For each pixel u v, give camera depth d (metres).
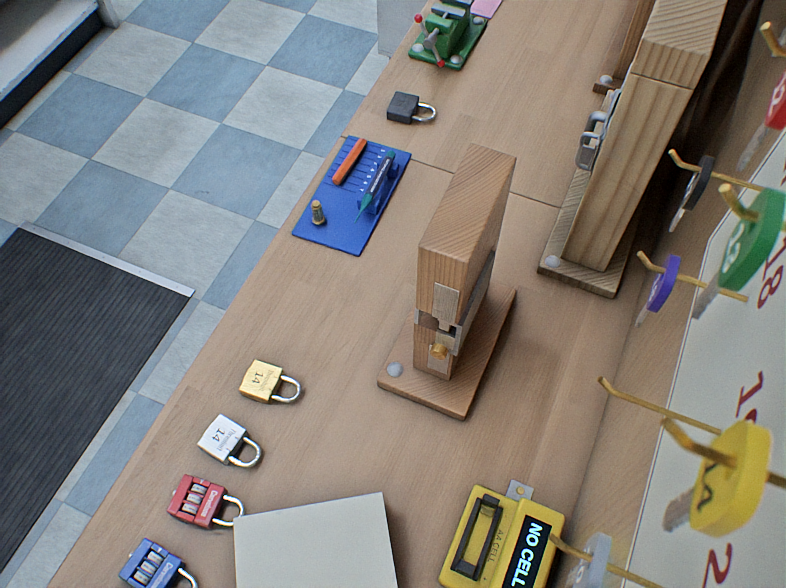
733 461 0.143
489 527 0.643
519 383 0.735
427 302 0.596
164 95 2.247
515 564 0.605
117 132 2.163
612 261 0.795
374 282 0.804
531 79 0.978
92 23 2.377
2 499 1.565
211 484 0.667
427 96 0.963
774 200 0.175
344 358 0.753
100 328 1.794
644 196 0.844
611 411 0.665
